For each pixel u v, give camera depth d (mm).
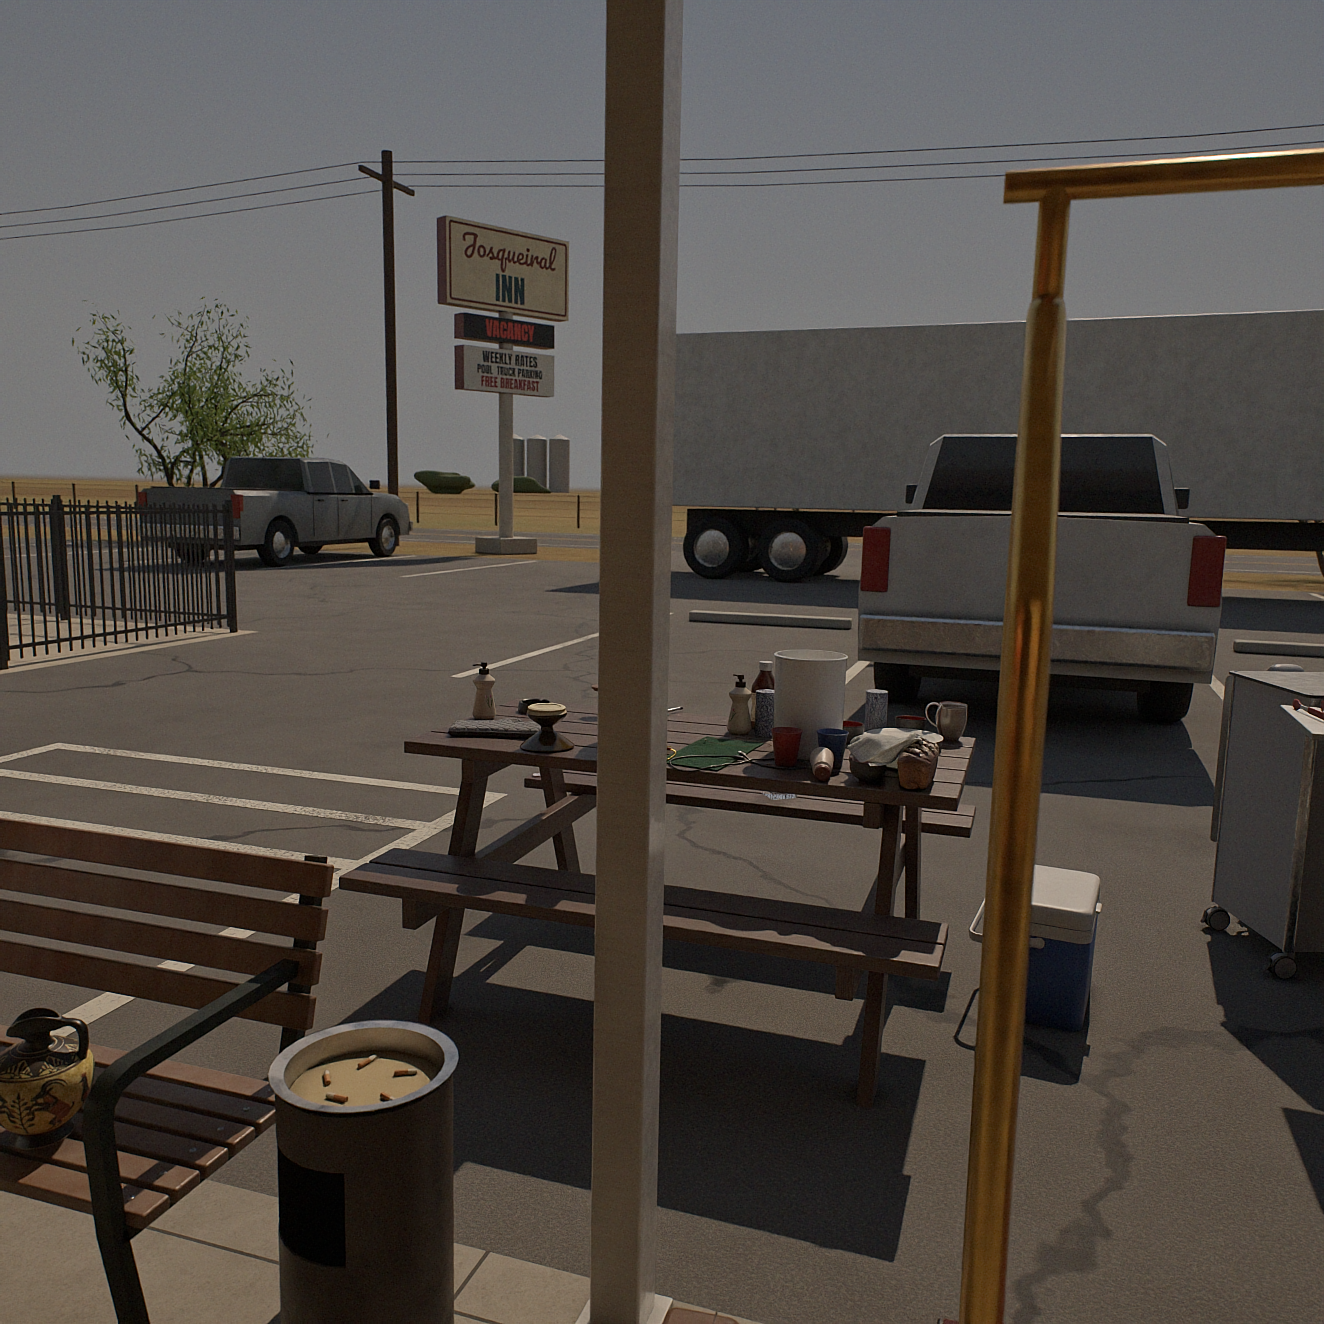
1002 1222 1059
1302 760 3326
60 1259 2090
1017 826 1000
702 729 3365
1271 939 3471
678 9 1635
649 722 1738
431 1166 1591
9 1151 1697
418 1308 1603
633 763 1755
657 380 1661
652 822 1780
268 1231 2173
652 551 1698
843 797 2747
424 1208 1589
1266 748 3511
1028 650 976
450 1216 1660
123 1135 1730
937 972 2407
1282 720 3429
